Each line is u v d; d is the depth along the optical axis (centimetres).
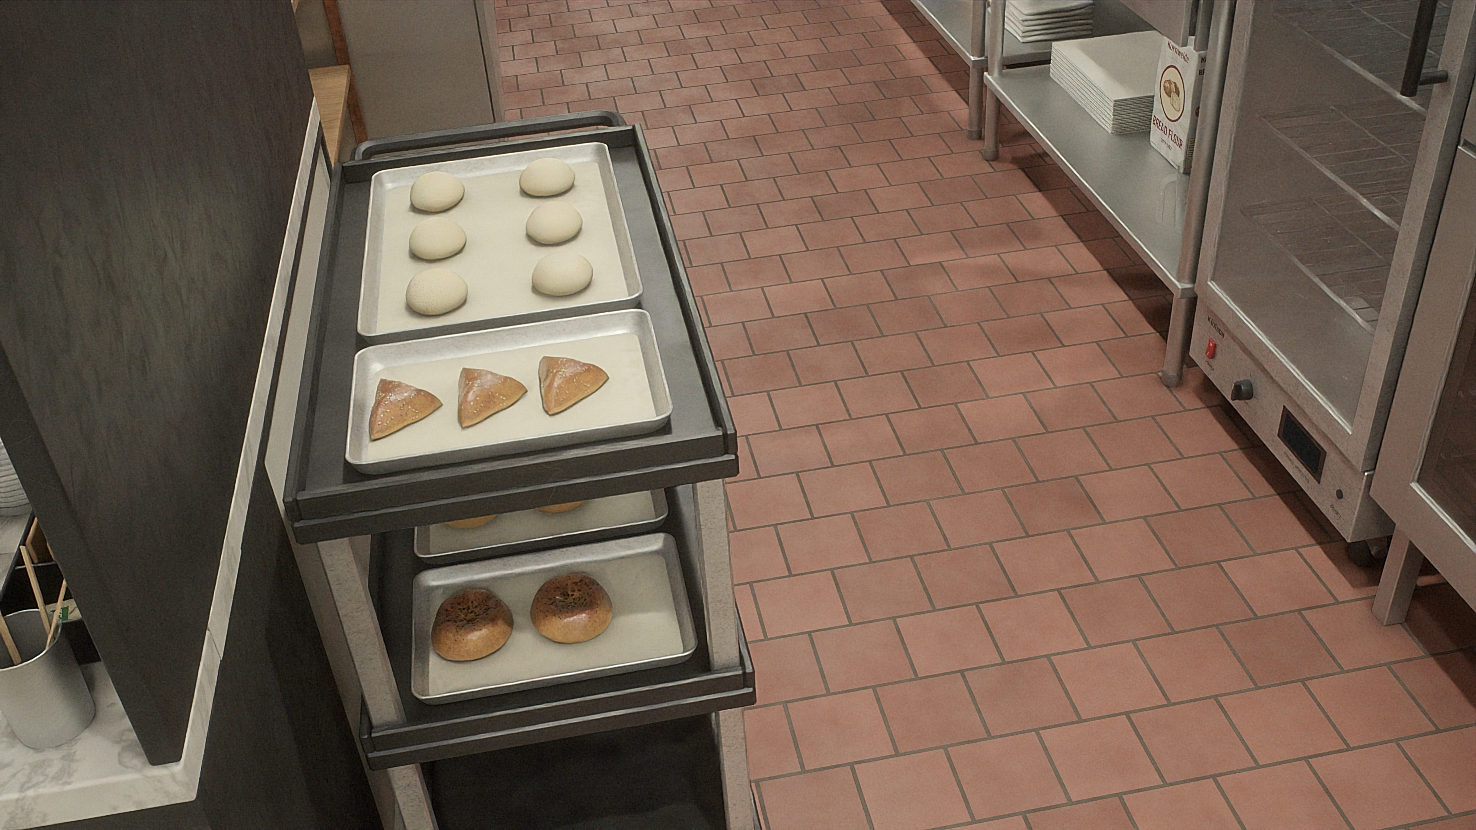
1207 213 263.0
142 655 99.9
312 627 158.1
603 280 166.4
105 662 98.3
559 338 155.5
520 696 156.9
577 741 194.4
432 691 157.7
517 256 172.8
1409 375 206.2
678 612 165.8
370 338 155.7
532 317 157.8
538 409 144.5
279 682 138.9
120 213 110.5
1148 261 292.9
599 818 183.1
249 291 152.2
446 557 175.1
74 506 91.2
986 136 388.8
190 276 128.7
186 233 129.6
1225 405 283.5
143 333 111.8
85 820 106.7
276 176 177.3
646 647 161.5
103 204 106.5
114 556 97.3
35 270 90.6
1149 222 303.4
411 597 171.9
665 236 170.6
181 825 108.8
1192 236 274.2
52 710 105.3
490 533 180.5
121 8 119.1
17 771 105.3
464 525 180.3
